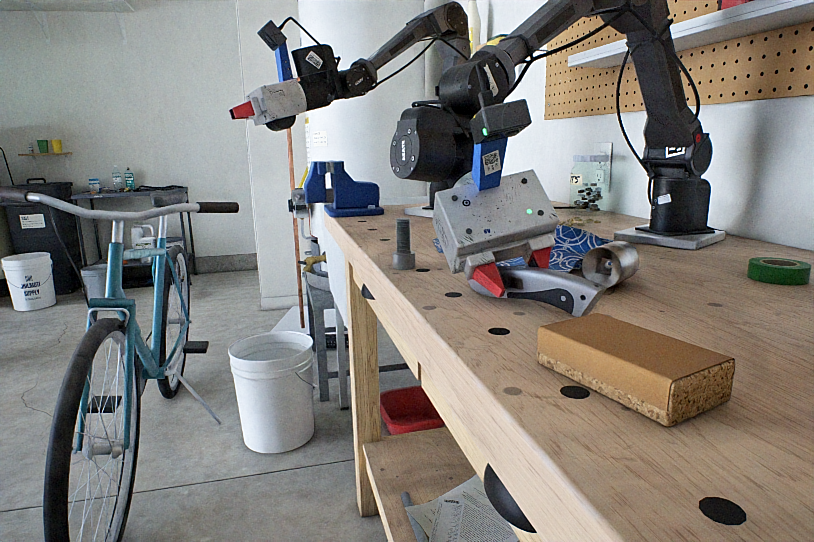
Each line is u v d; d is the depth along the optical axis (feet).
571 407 1.039
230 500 5.280
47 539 3.220
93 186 13.581
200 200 14.679
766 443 0.893
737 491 0.772
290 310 10.564
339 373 6.940
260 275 11.654
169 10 13.403
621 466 0.843
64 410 3.347
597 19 3.836
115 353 9.214
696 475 0.813
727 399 1.029
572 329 1.199
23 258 12.292
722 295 1.767
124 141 13.849
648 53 2.359
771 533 0.684
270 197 11.051
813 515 0.714
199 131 14.261
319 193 3.999
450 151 1.787
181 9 13.467
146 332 10.270
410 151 1.760
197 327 10.515
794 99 2.507
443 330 1.489
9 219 12.416
